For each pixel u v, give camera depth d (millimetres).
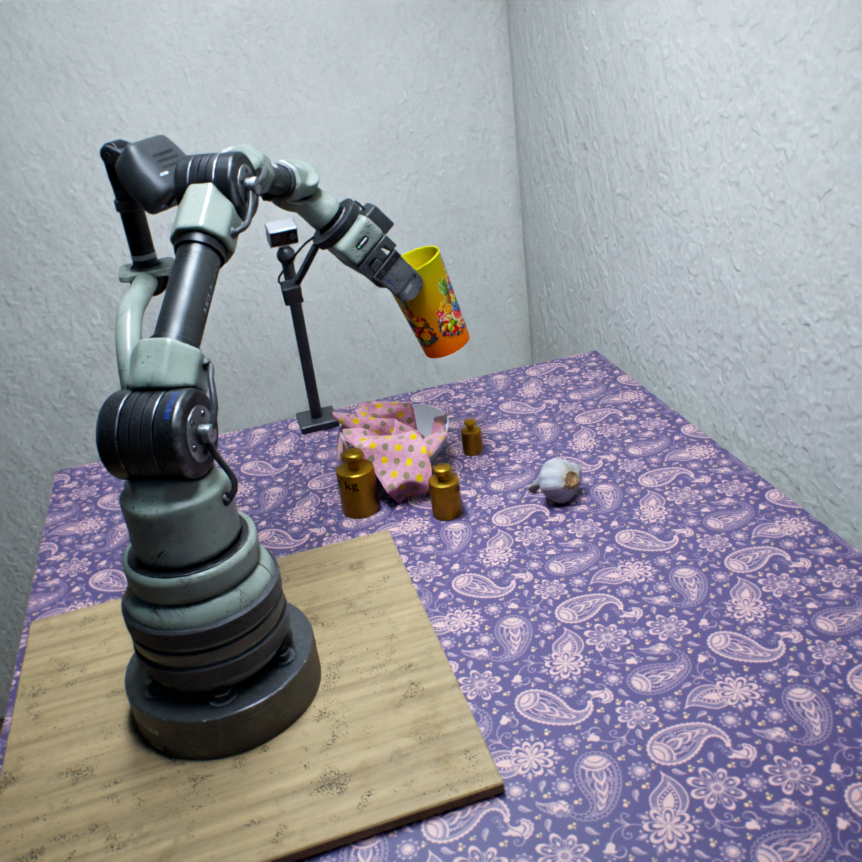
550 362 1540
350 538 1117
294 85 1622
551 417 1354
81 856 720
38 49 1480
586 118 1473
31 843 737
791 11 958
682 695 823
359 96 1664
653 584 971
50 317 1648
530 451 1266
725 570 979
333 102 1654
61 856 722
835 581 943
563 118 1556
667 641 889
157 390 741
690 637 890
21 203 1561
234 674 788
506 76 1733
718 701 811
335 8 1594
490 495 1172
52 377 1691
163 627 763
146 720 798
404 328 1872
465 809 736
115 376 1727
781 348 1110
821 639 868
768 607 918
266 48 1585
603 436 1283
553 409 1377
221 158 838
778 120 1018
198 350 759
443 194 1786
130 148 960
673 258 1309
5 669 1894
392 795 741
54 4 1462
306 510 1188
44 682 915
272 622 809
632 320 1480
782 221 1052
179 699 804
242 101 1606
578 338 1714
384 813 726
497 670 878
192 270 797
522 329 1958
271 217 1701
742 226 1130
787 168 1022
